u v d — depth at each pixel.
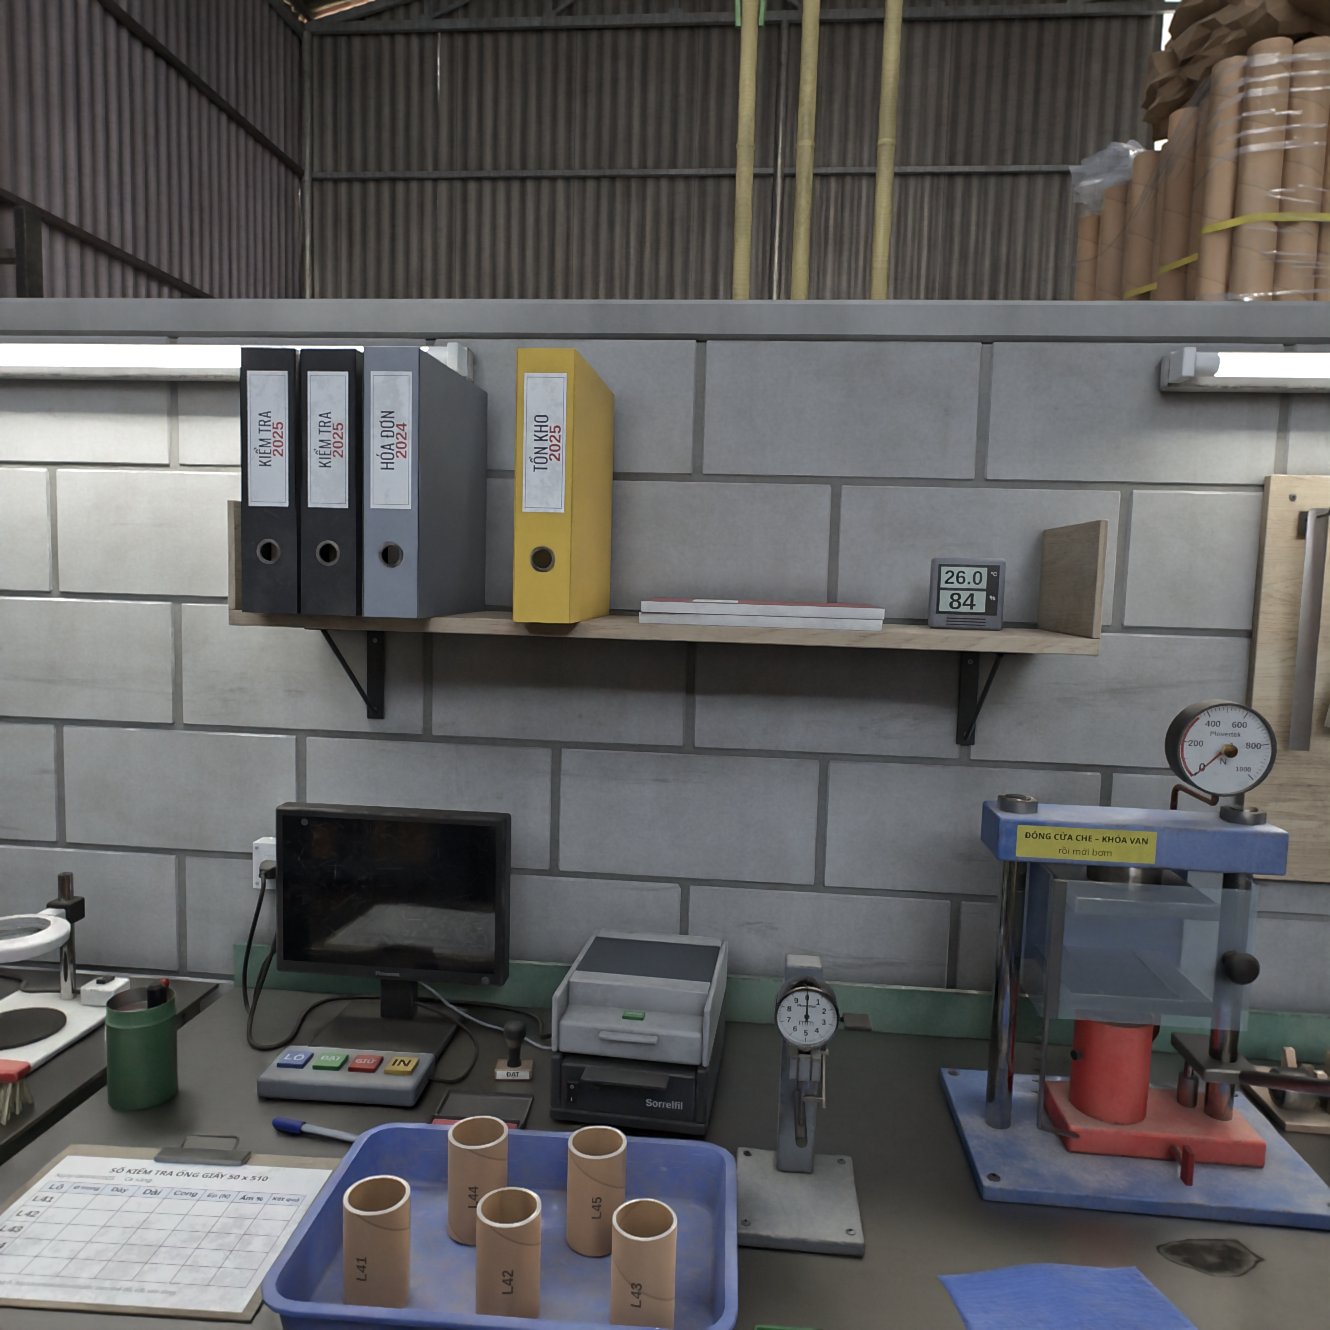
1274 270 1.614
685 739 1.471
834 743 1.447
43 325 1.508
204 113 6.655
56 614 1.548
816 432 1.412
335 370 1.177
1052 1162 1.107
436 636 1.492
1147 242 1.985
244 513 1.203
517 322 1.437
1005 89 7.503
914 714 1.432
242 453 1.196
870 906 1.464
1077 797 1.420
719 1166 1.030
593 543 1.302
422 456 1.181
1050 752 1.418
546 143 7.846
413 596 1.187
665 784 1.478
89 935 1.591
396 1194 0.904
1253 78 1.584
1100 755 1.412
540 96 7.838
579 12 7.736
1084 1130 1.121
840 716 1.443
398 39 7.886
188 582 1.522
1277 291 1.608
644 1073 1.161
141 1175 1.060
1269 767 1.094
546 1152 1.055
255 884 1.518
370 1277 0.857
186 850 1.565
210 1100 1.218
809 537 1.425
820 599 1.431
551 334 1.436
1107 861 1.102
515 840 1.509
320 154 8.050
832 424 1.408
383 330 1.457
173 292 6.403
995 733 1.423
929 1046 1.415
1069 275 7.554
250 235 7.300
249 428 1.192
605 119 7.784
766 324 1.403
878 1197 1.064
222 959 1.573
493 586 1.477
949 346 1.384
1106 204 2.169
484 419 1.431
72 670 1.553
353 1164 1.004
